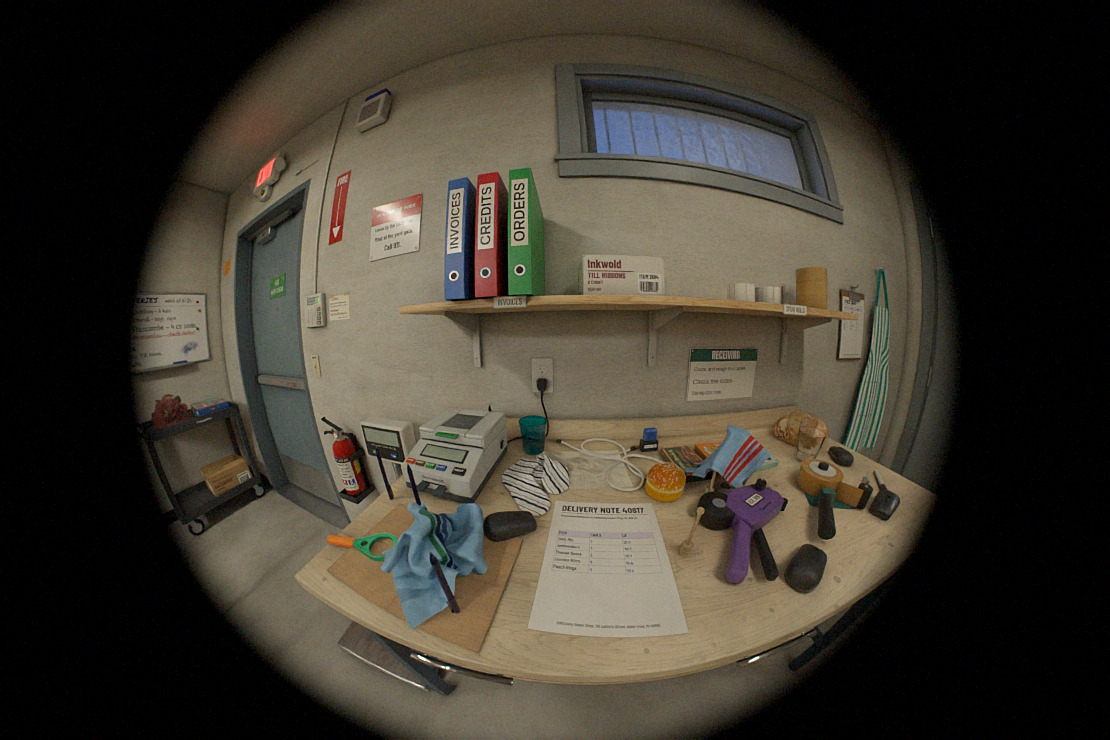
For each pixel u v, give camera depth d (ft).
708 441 2.177
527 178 1.420
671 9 1.130
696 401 2.375
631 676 0.428
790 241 1.969
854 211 1.669
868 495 0.678
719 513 1.073
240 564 1.575
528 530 1.221
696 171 1.975
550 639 0.606
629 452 2.168
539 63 1.928
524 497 1.550
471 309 1.832
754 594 0.597
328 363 2.848
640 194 2.140
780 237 1.985
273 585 1.623
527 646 0.574
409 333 2.619
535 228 1.676
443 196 2.344
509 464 2.040
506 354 2.531
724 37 1.283
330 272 2.639
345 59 1.443
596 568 0.967
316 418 3.057
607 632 0.617
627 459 2.015
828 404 2.165
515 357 2.525
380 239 2.478
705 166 1.930
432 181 2.326
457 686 1.262
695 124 2.110
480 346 2.532
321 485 3.938
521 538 1.189
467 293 1.634
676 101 2.030
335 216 2.505
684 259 2.195
